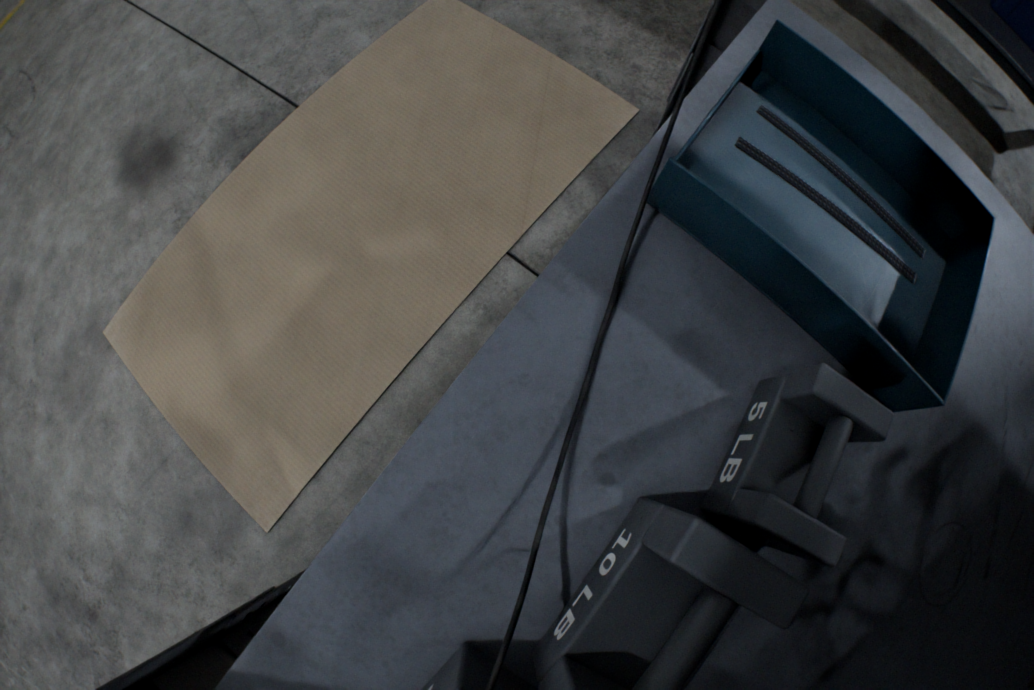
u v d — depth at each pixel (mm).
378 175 765
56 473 668
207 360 708
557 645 258
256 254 739
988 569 297
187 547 658
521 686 272
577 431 317
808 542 228
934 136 374
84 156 782
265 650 286
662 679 200
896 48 876
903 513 308
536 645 289
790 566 302
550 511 308
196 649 353
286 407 697
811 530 230
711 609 206
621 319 331
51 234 750
